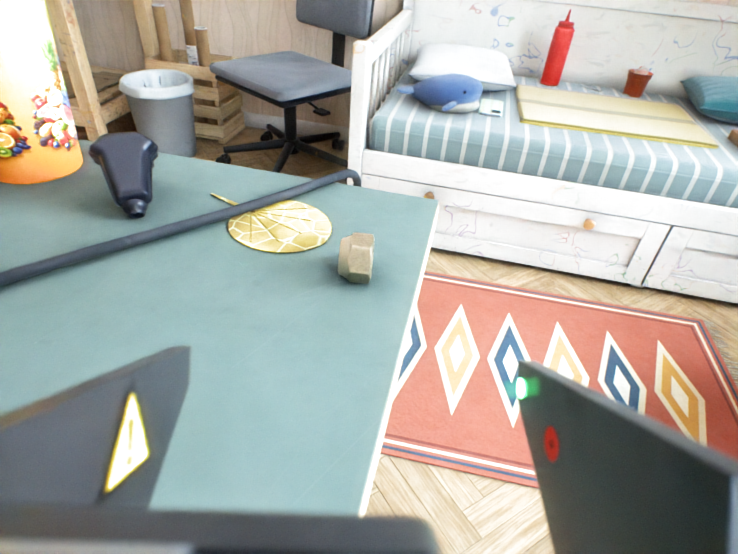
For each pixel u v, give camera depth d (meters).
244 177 0.398
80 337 0.246
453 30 1.994
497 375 1.254
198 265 0.300
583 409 0.091
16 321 0.252
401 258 0.322
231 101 2.285
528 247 1.606
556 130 1.514
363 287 0.295
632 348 1.371
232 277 0.293
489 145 1.457
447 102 1.509
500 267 1.653
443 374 1.243
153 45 2.286
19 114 0.334
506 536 0.935
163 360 0.107
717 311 1.544
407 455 1.052
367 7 1.797
